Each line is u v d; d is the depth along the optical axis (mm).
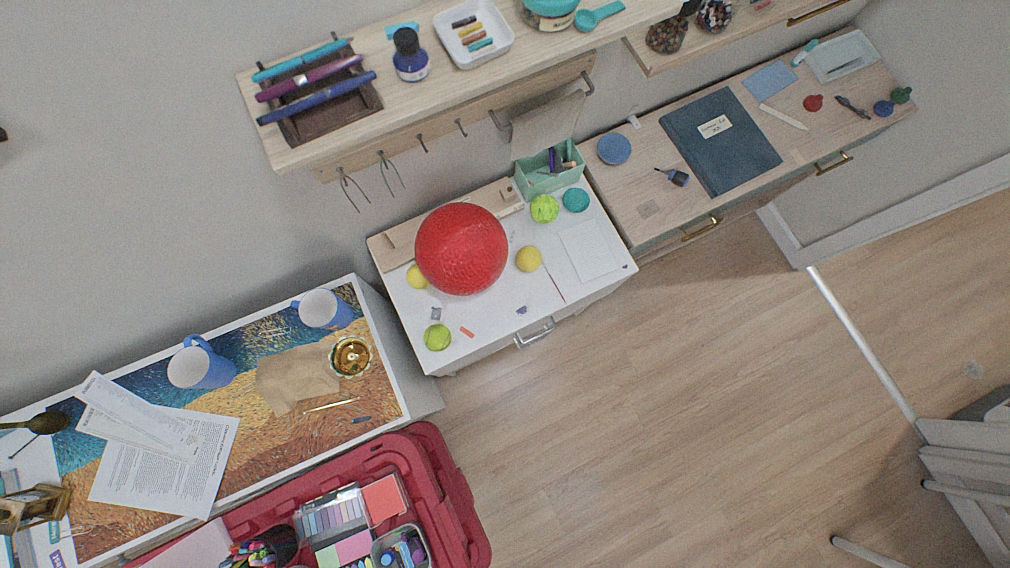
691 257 1891
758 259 1897
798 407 1750
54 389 1090
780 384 1770
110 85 489
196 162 645
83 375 1093
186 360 935
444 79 551
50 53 435
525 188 1077
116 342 1019
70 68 456
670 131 1149
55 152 531
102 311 879
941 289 1885
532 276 1084
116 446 961
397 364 1109
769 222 1902
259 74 501
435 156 924
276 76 532
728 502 1659
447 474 1297
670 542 1621
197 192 701
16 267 669
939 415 1757
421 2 575
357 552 907
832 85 1218
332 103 525
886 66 1250
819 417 1743
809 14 987
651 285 1856
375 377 1011
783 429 1728
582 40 571
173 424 974
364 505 926
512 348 1778
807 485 1681
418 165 925
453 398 1725
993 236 1951
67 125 508
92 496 936
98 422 972
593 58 841
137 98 517
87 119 512
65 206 609
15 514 831
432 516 928
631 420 1722
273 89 493
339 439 977
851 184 1499
